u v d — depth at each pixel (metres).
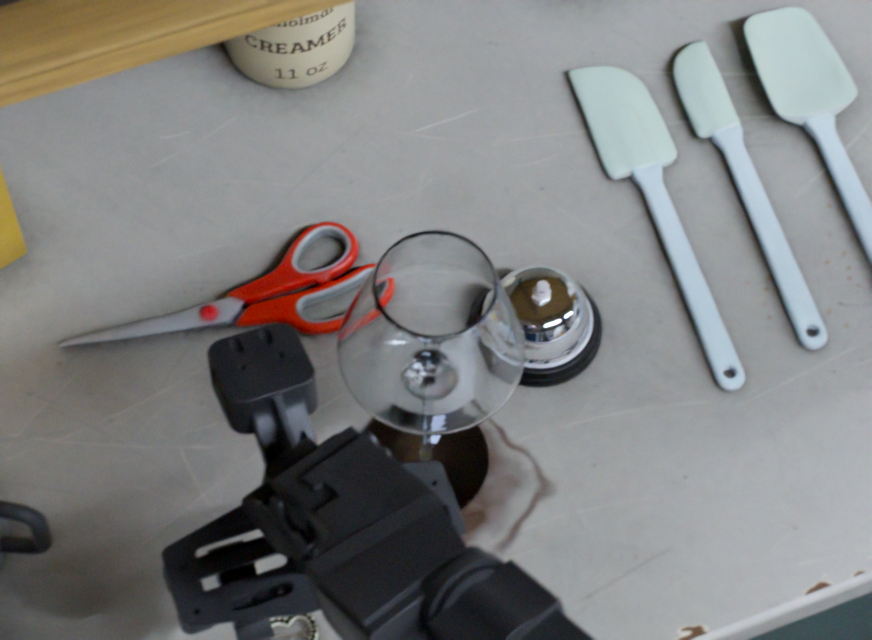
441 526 0.848
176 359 1.262
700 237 1.316
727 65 1.381
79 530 1.207
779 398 1.263
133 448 1.233
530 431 1.247
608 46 1.385
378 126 1.348
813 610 1.221
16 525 1.207
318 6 0.872
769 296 1.297
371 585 0.832
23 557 1.198
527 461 1.237
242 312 1.273
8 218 1.248
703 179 1.337
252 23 0.864
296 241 1.292
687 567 1.209
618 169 1.330
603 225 1.318
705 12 1.401
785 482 1.237
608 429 1.249
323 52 1.332
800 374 1.272
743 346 1.280
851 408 1.262
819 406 1.262
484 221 1.317
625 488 1.231
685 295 1.288
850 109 1.367
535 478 1.232
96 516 1.211
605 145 1.339
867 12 1.406
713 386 1.266
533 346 1.239
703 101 1.351
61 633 1.176
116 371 1.257
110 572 1.195
